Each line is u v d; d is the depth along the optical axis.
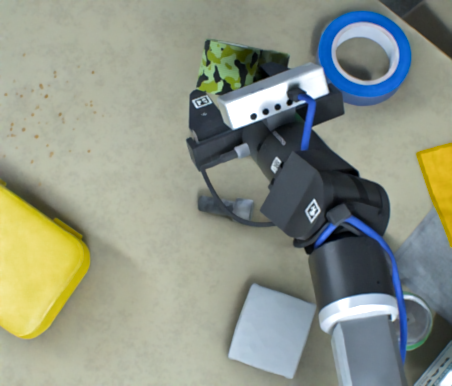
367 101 0.952
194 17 0.998
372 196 0.582
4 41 0.993
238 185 0.951
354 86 0.938
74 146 0.963
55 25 0.997
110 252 0.935
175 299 0.923
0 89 0.980
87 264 0.885
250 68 0.733
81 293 0.925
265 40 0.990
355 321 0.533
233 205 0.923
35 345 0.912
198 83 0.744
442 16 1.298
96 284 0.927
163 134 0.965
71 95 0.977
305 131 0.593
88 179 0.954
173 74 0.981
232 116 0.620
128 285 0.926
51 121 0.970
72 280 0.868
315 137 0.633
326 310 0.539
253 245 0.935
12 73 0.984
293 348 0.878
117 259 0.933
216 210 0.927
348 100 0.960
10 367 0.906
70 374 0.905
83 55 0.988
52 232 0.866
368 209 0.569
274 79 0.634
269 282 0.926
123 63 0.985
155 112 0.971
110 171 0.956
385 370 0.514
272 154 0.632
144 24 0.996
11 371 0.905
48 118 0.971
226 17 0.997
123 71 0.983
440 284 0.922
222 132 0.685
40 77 0.982
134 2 1.003
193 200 0.947
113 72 0.983
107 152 0.961
